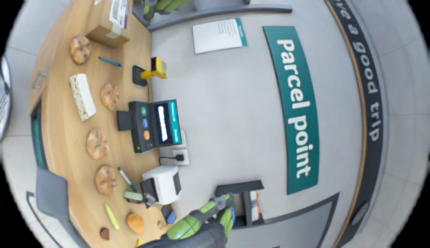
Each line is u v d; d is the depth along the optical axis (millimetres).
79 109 249
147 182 460
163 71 571
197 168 694
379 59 551
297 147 634
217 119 693
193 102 708
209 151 692
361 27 594
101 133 318
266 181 657
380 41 457
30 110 217
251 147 673
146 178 501
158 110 616
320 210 602
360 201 529
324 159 625
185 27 731
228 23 700
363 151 563
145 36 672
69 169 183
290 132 642
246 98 684
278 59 660
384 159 524
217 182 682
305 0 662
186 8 738
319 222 593
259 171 663
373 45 575
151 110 610
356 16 599
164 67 584
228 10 679
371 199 512
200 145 697
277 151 659
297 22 667
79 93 232
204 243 93
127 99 507
